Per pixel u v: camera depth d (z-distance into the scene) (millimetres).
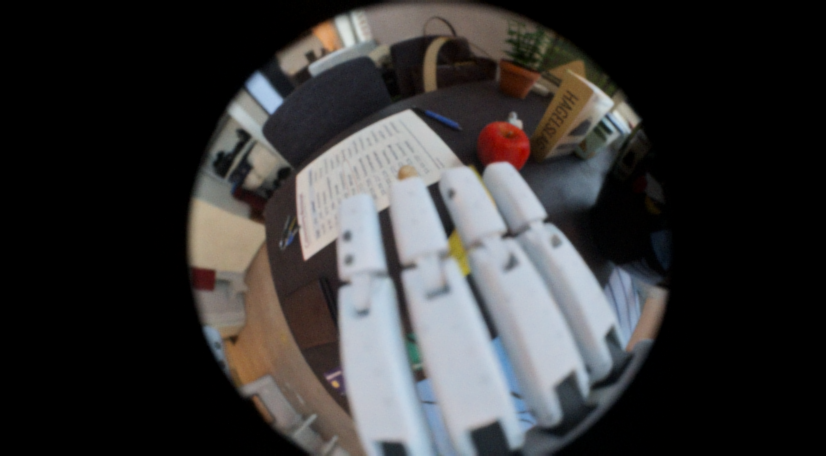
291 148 267
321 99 228
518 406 115
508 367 136
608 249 123
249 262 1013
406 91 424
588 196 179
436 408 128
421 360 149
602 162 196
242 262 875
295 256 189
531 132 215
